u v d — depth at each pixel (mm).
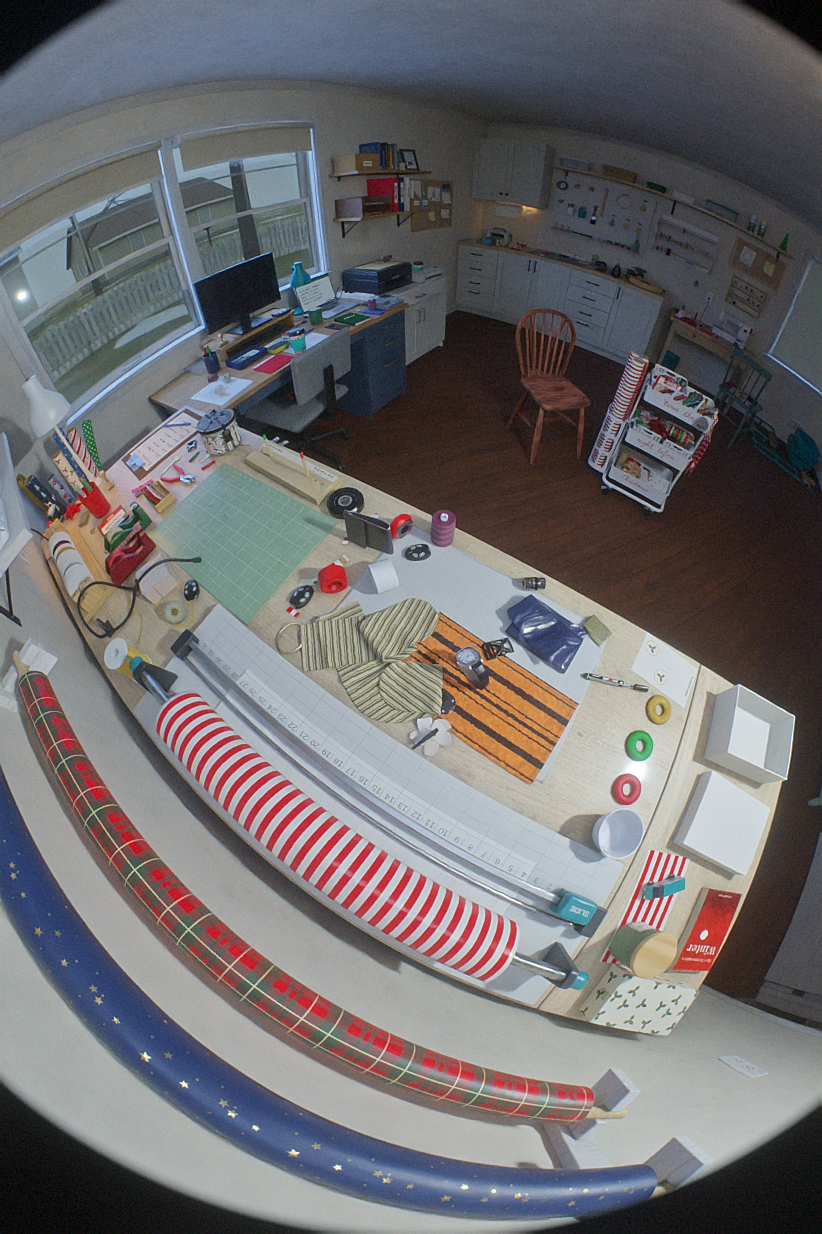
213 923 188
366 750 565
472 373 2846
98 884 181
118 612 705
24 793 186
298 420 1772
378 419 2475
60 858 165
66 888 141
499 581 756
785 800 1111
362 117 1203
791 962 485
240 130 799
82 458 1014
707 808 470
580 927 382
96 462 1124
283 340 1708
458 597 737
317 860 369
